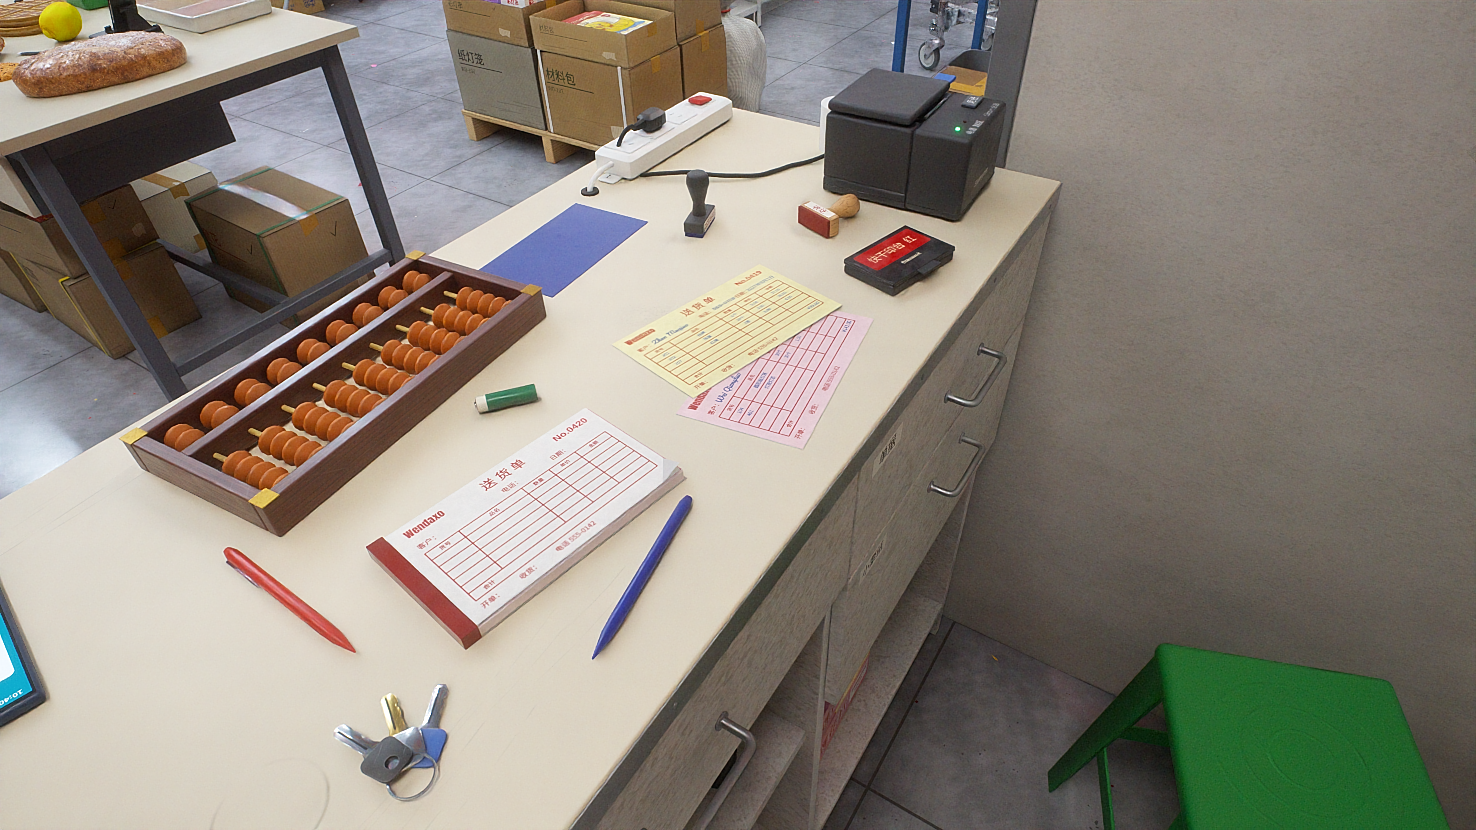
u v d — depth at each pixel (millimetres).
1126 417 1149
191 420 652
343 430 630
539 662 507
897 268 809
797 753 1026
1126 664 1422
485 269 851
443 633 524
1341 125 830
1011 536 1396
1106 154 966
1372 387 954
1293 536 1115
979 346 915
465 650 514
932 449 895
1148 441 1152
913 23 4429
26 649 514
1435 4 742
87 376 2237
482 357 720
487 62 3085
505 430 666
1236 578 1202
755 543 574
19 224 2111
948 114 894
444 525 576
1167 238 983
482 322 733
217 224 2260
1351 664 1180
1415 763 928
